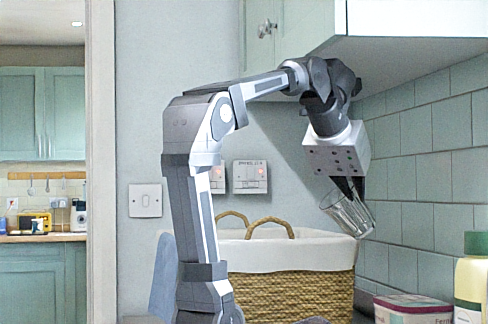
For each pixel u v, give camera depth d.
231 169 2.336
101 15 2.285
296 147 2.362
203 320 1.183
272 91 1.320
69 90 6.827
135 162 2.302
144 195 2.294
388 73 1.790
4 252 6.472
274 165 2.352
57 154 6.793
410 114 1.913
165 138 1.191
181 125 1.181
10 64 7.081
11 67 6.766
